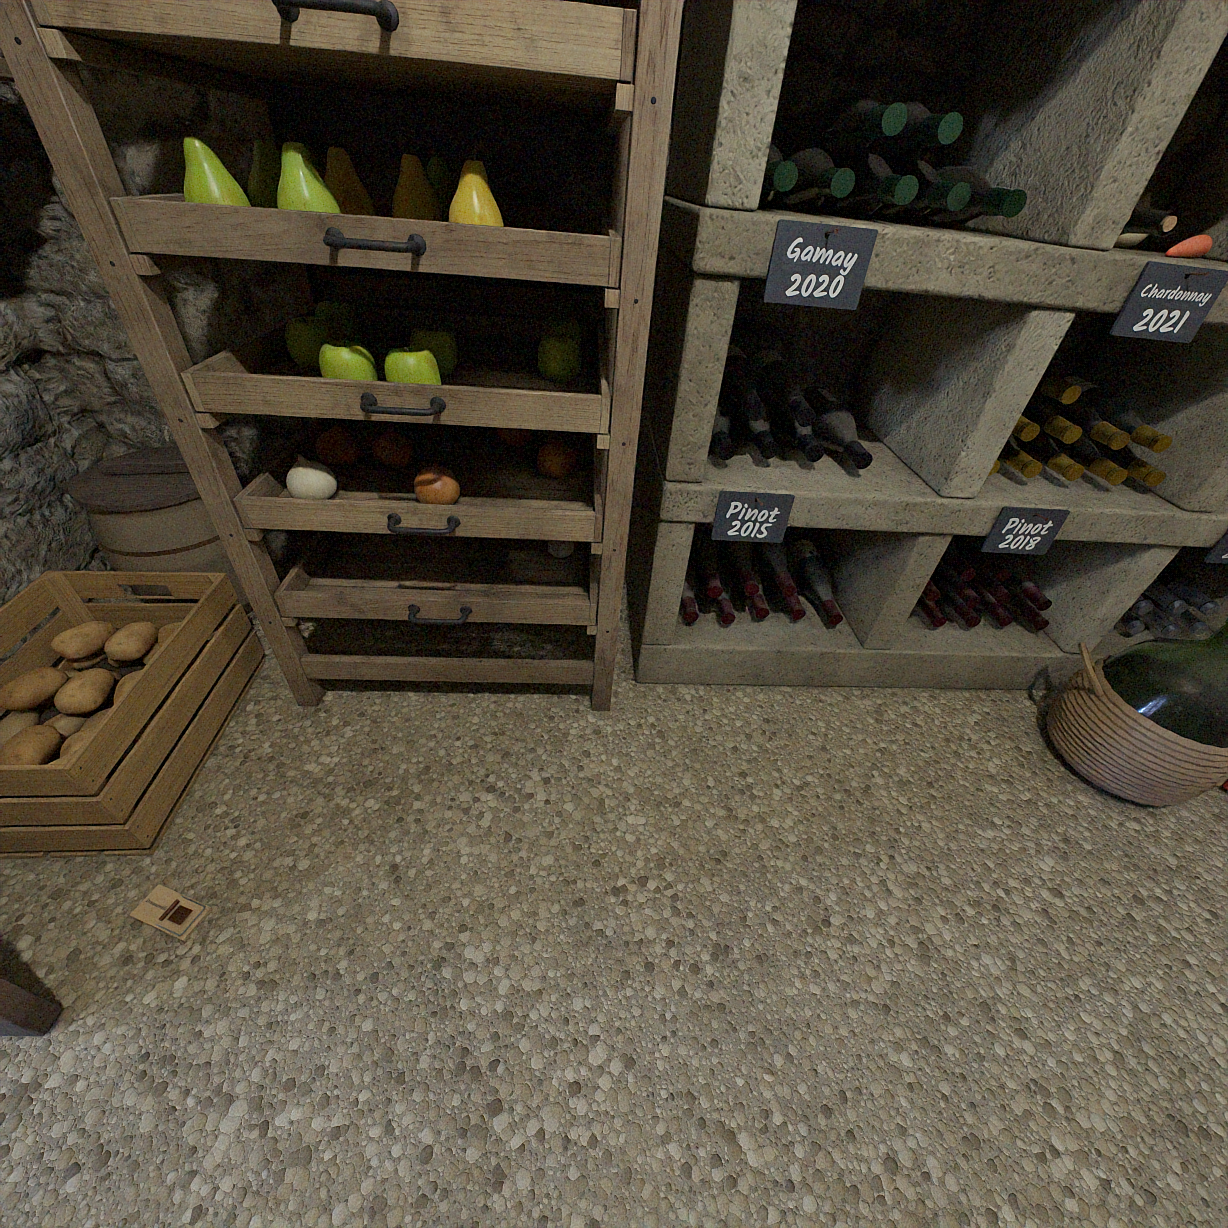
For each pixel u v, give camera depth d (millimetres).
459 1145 617
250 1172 585
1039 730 1193
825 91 902
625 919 824
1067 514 952
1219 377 926
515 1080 667
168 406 696
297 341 817
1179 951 846
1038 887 913
